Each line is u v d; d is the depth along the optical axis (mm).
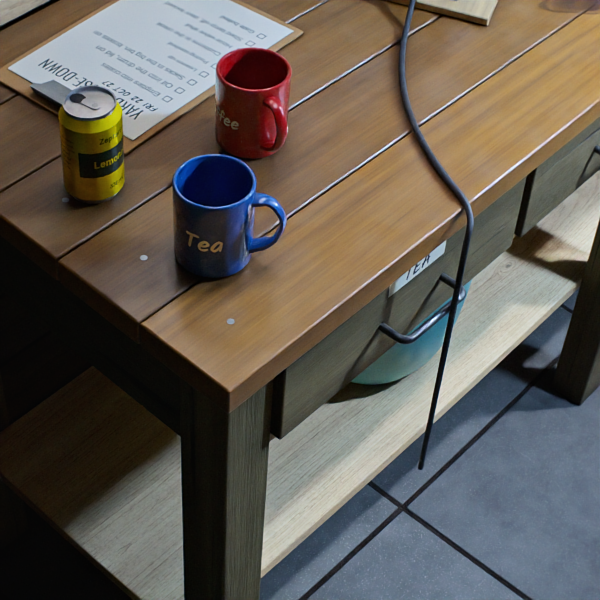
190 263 1303
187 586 1610
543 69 1597
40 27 1608
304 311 1289
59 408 1978
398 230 1377
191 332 1262
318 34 1621
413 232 1376
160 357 1272
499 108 1535
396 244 1362
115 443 1938
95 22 1609
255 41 1593
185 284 1307
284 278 1319
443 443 2329
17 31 1600
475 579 2131
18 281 1514
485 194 1435
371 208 1399
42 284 1472
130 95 1506
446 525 2204
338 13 1656
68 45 1572
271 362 1248
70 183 1362
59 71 1534
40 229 1351
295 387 1366
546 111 1537
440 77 1572
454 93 1551
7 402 2228
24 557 2115
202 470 1407
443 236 1406
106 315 1307
